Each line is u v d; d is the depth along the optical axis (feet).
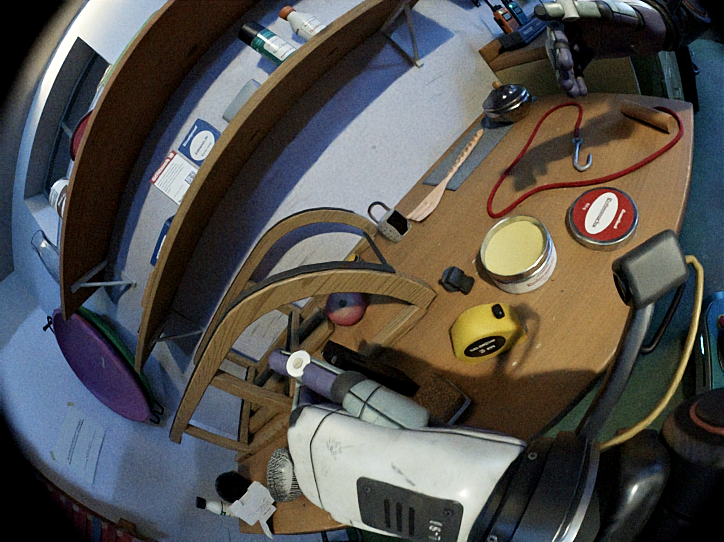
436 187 1.595
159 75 0.772
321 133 1.639
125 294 1.532
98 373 1.343
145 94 0.778
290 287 0.810
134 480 0.861
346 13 0.781
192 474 1.707
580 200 0.685
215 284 1.864
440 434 0.222
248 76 1.258
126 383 1.507
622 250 0.505
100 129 0.559
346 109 1.606
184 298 1.806
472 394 0.677
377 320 1.299
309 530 0.614
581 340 0.504
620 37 0.208
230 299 1.762
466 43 1.531
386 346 1.076
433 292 1.006
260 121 1.128
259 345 2.272
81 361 1.169
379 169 1.893
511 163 1.176
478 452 0.182
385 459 0.206
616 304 0.460
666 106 0.375
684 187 0.316
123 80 0.499
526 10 1.372
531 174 1.013
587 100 0.874
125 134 0.838
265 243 1.663
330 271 0.834
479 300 0.888
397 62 1.517
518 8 1.098
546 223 0.817
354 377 0.345
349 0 1.141
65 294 0.692
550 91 1.380
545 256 0.647
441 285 1.096
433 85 1.676
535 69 1.296
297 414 0.294
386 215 1.534
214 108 1.279
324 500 0.216
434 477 0.171
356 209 1.985
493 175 1.247
